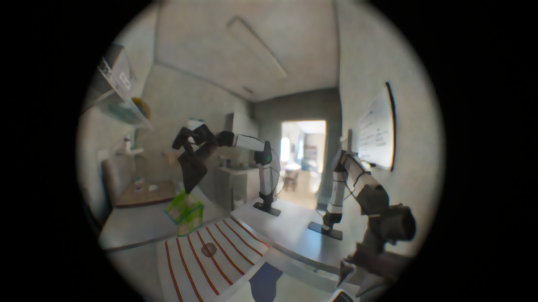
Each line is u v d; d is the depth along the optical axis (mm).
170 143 1233
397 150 159
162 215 334
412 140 93
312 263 235
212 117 1806
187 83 1261
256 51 893
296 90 1806
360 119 507
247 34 642
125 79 138
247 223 464
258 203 674
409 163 103
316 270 474
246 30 591
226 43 777
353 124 710
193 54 846
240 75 1467
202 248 248
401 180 127
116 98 149
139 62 365
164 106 1057
